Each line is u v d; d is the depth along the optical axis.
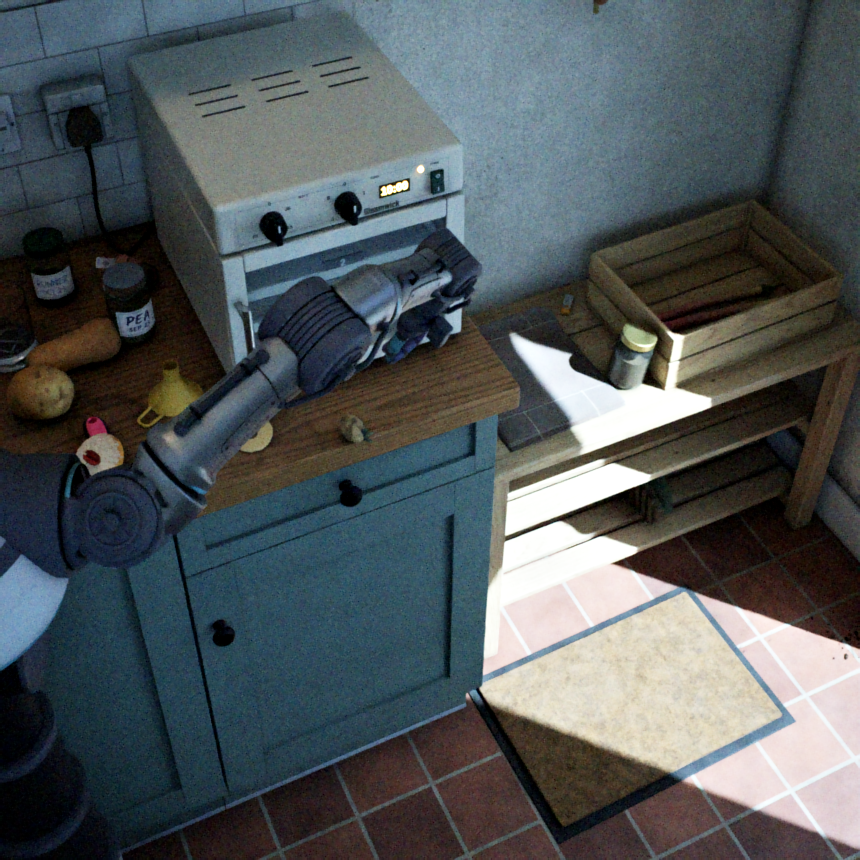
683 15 2.225
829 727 2.393
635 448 2.508
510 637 2.532
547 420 2.210
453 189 1.612
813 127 2.437
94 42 1.760
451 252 1.303
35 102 1.776
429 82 2.069
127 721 1.873
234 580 1.768
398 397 1.706
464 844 2.215
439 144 1.572
